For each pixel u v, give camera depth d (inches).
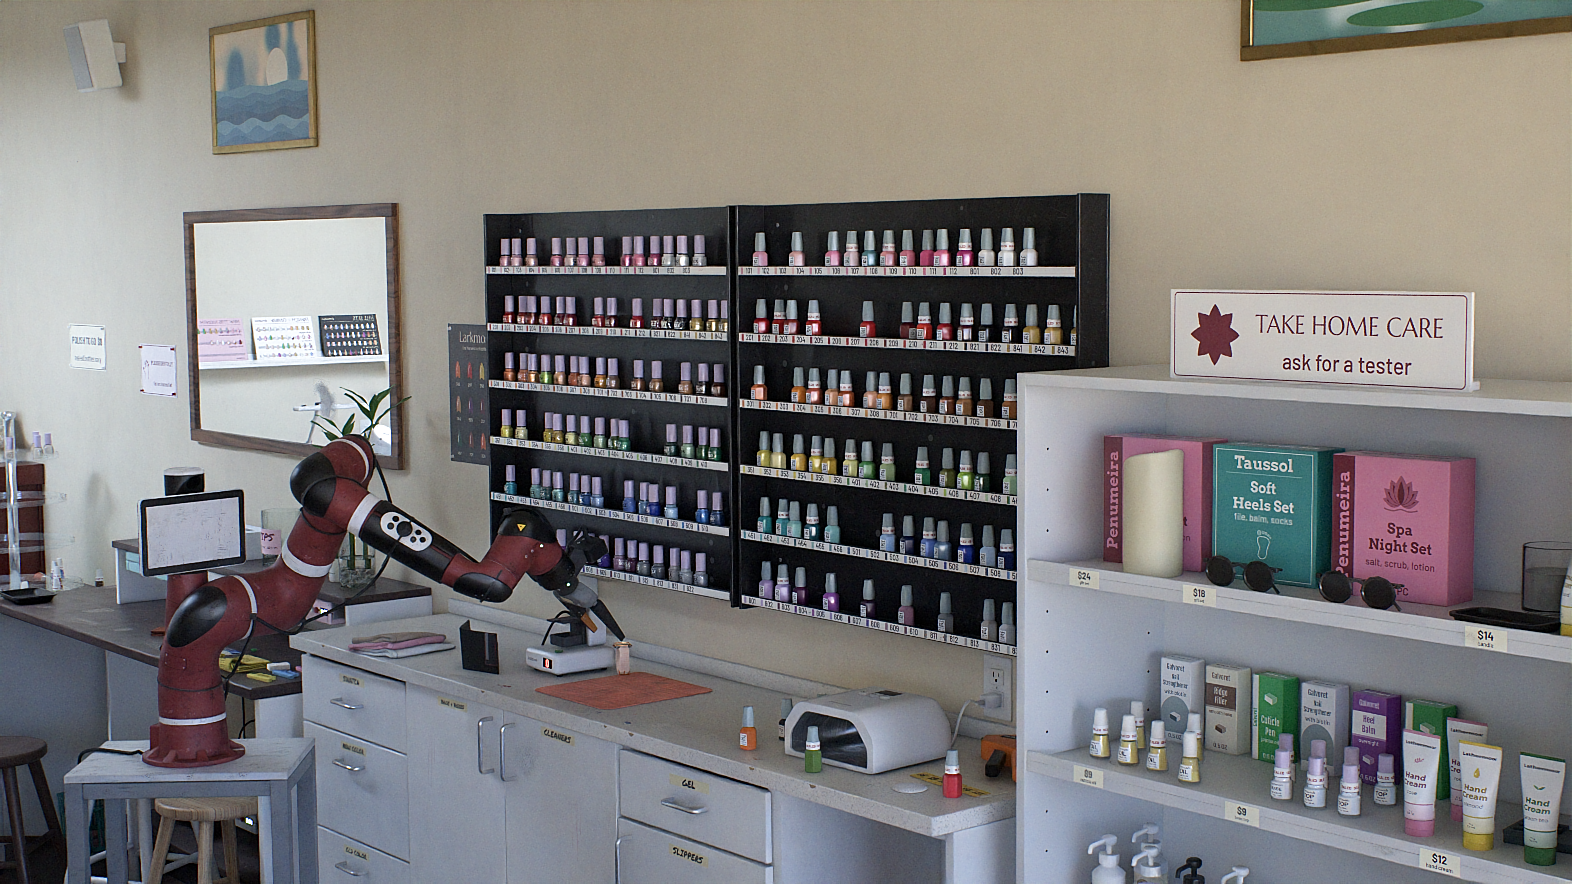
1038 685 131.62
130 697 252.08
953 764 136.75
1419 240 123.28
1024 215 146.80
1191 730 129.69
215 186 243.87
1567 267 116.29
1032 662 131.13
